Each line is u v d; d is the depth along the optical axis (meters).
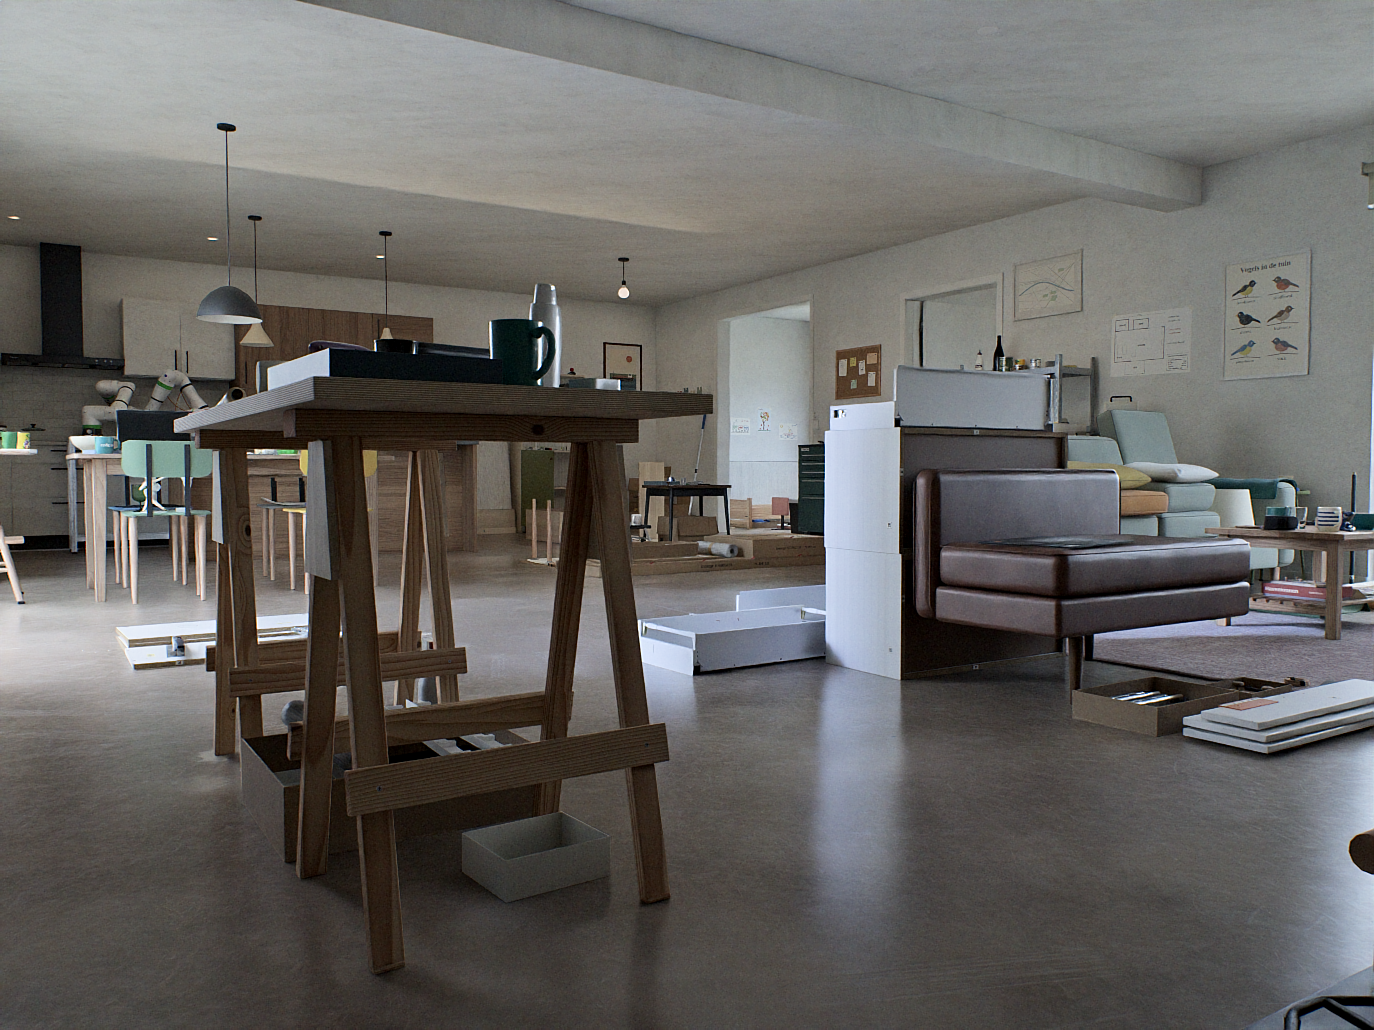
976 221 8.307
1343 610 5.040
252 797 2.042
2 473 8.706
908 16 4.563
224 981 1.389
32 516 8.827
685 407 1.616
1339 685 2.928
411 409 1.528
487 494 11.385
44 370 9.325
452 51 4.331
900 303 9.144
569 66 4.492
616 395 1.552
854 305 9.658
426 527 2.460
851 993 1.357
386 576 6.742
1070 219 7.682
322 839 1.739
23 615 4.918
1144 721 2.691
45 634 4.345
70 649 3.979
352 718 1.461
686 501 12.089
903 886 1.707
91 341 9.521
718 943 1.501
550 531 7.583
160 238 8.911
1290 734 2.528
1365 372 6.036
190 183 7.209
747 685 3.309
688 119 5.899
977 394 3.614
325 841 1.743
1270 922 1.570
